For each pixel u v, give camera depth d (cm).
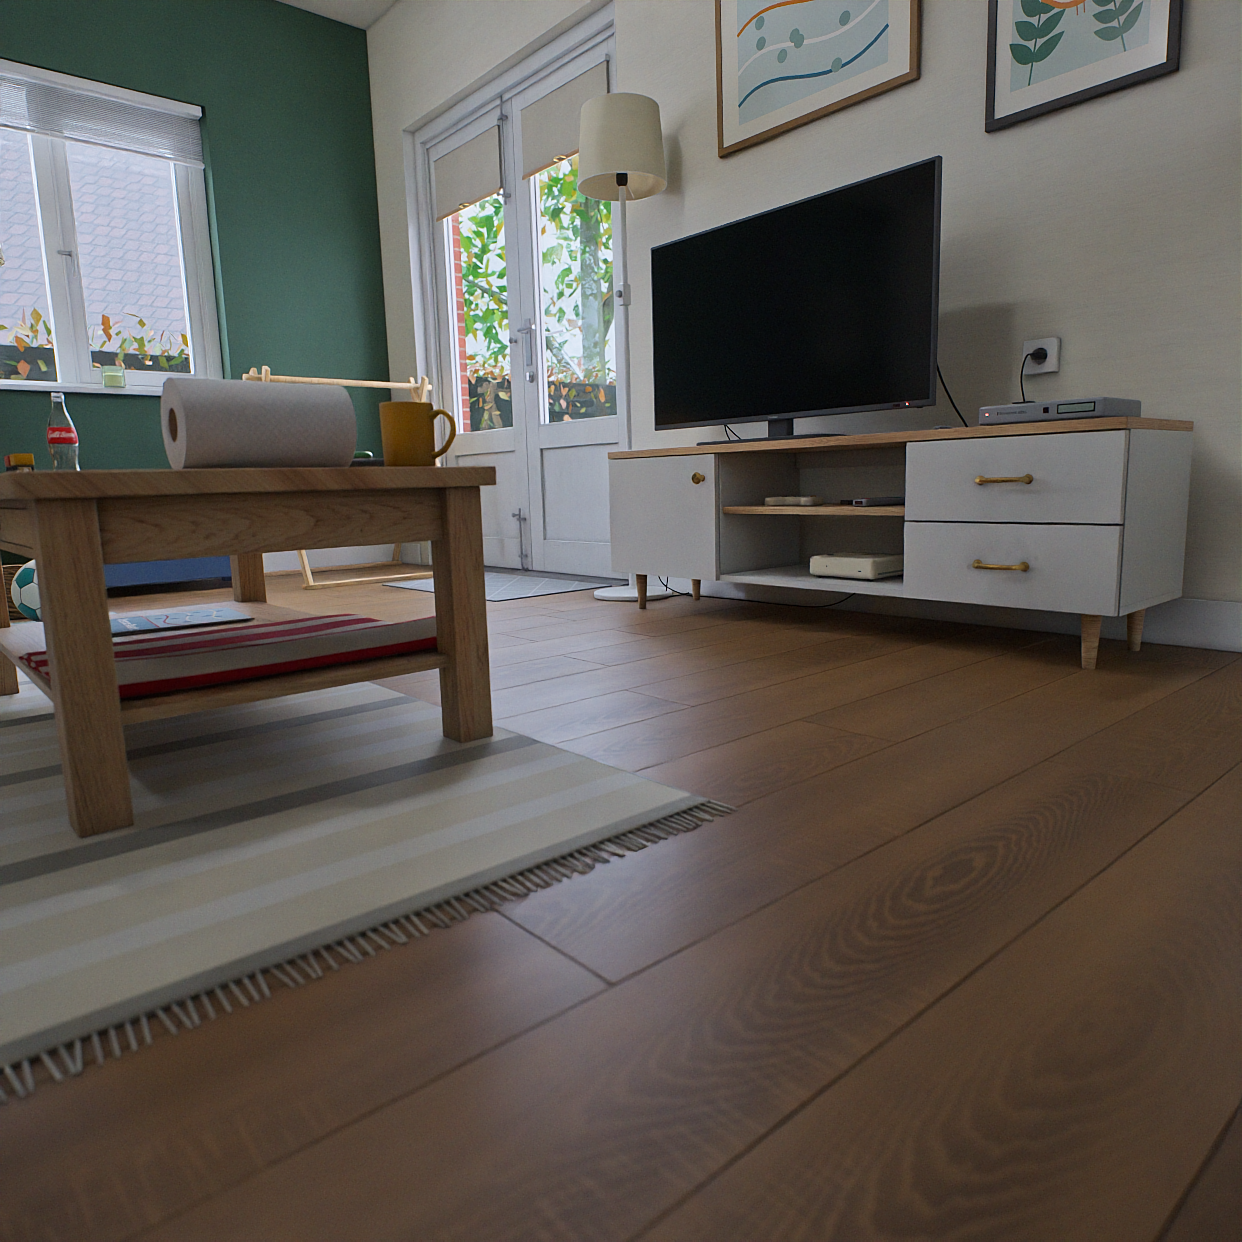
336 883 89.5
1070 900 82.8
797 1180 50.7
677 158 294.5
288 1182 51.7
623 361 326.9
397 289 448.4
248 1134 55.6
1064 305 208.4
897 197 207.7
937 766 121.6
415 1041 64.5
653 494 260.3
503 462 415.4
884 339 214.8
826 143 251.2
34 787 121.9
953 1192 49.6
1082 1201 48.7
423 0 397.9
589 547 371.8
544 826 102.8
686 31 284.9
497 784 117.7
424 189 430.5
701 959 74.4
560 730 144.7
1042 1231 46.9
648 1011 67.3
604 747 134.8
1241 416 184.7
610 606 287.7
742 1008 67.4
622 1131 55.0
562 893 87.1
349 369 451.4
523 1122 56.0
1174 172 188.4
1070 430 169.6
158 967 74.5
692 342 262.7
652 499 260.9
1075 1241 46.2
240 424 116.0
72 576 99.8
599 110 276.4
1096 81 196.1
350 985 72.0
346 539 122.9
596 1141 54.2
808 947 75.8
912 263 206.9
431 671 194.1
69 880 92.0
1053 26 201.1
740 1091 58.3
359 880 90.0
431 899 85.4
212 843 100.6
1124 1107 55.8
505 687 176.7
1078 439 168.7
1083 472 168.8
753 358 246.0
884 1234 47.0
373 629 136.8
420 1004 69.1
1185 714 143.6
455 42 383.1
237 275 411.4
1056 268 208.7
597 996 69.5
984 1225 47.4
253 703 166.9
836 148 249.0
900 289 210.0
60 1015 68.0
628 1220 48.3
